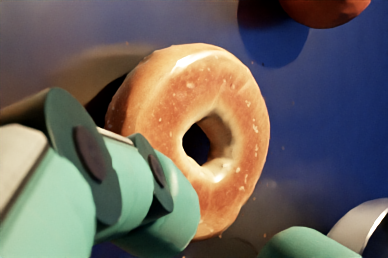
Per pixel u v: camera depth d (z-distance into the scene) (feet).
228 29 0.854
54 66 0.648
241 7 0.873
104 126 0.651
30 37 0.626
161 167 0.331
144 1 0.738
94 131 0.216
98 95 0.691
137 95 0.631
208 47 0.707
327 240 0.383
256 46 0.901
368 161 1.162
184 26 0.790
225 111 0.724
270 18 0.924
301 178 0.997
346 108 1.097
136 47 0.731
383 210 0.893
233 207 0.747
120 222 0.242
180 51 0.675
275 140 0.941
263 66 0.915
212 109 0.712
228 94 0.726
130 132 0.624
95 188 0.187
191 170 0.692
